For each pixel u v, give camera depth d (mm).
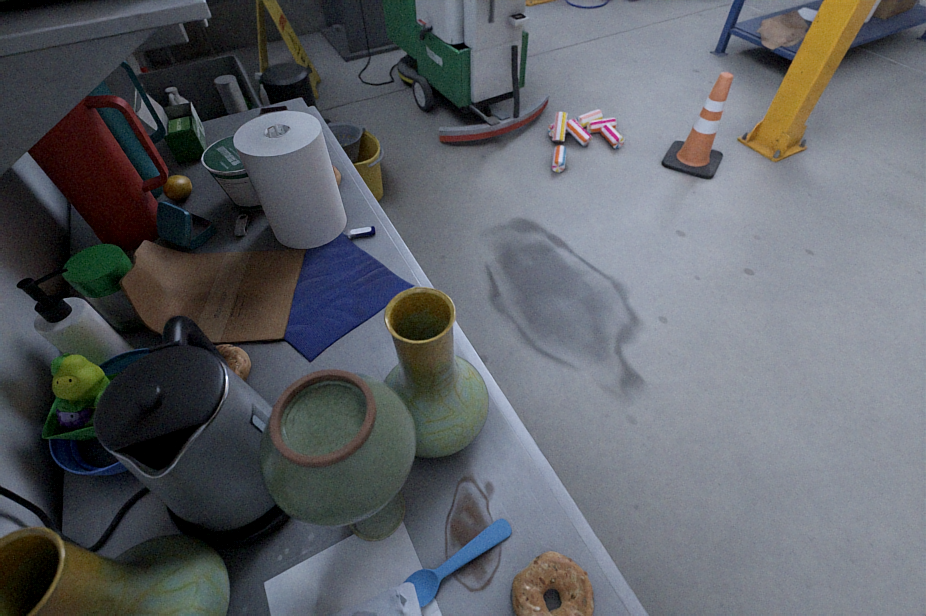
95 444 638
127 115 768
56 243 903
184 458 423
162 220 878
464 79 2474
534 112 2707
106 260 697
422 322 534
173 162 1084
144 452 517
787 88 2345
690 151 2419
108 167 791
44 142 717
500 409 697
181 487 453
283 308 784
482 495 591
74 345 639
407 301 500
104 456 626
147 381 449
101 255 704
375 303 796
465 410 573
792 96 2338
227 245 899
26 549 359
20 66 495
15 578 363
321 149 787
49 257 855
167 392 441
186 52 3435
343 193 996
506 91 2620
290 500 371
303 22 3659
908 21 3201
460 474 609
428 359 483
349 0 3170
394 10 2773
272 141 757
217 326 767
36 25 464
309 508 369
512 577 533
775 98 2415
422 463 619
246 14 3449
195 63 2362
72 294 826
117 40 518
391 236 947
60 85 522
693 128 2370
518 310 1879
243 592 529
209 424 435
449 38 2383
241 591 529
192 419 428
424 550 552
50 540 349
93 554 383
